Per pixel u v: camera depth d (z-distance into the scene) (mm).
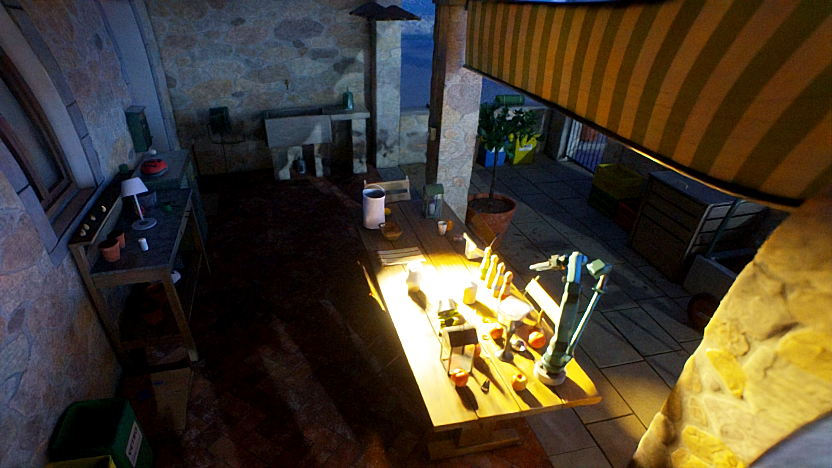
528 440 2831
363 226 3524
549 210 5466
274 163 6226
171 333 3274
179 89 5787
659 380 3212
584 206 5562
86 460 2154
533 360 2307
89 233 2772
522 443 2817
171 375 3263
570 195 5825
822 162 1317
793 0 1397
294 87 6077
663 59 1678
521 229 5082
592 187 5532
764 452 1376
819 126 1324
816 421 1261
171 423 2916
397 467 2693
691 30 1592
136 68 5019
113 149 3631
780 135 1378
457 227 3482
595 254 4628
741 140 1457
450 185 4158
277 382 3257
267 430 2921
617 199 5133
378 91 6008
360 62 6039
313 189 6090
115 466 2188
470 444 2717
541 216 5345
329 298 4080
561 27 2213
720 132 1507
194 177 4637
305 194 5959
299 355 3480
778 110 1383
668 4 1672
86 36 3421
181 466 2716
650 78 1734
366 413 3019
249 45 5634
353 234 5056
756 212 3894
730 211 3604
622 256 4607
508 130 3934
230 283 4297
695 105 1575
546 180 6232
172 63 5574
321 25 5655
